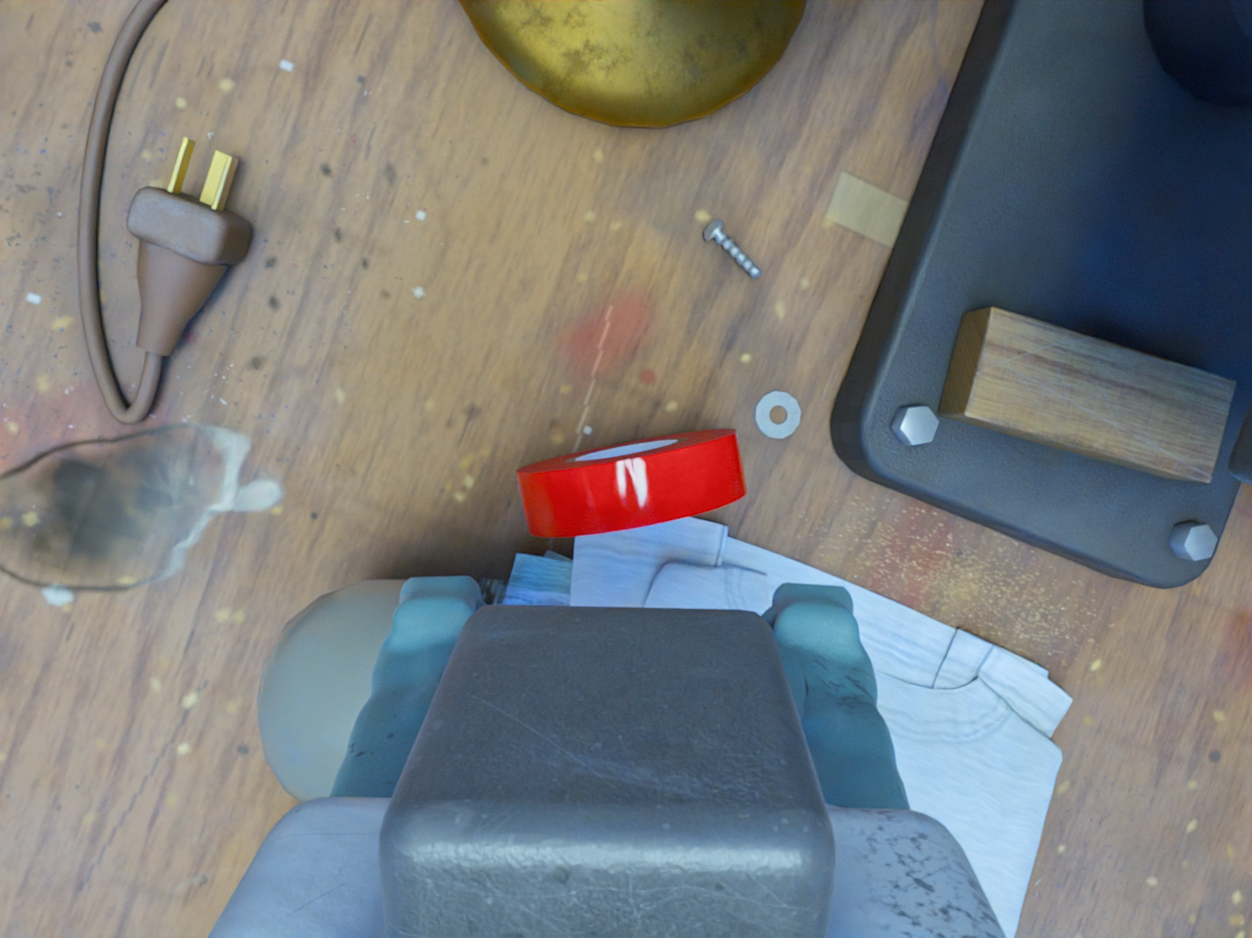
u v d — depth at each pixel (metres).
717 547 0.304
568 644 0.082
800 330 0.315
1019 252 0.298
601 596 0.288
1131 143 0.303
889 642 0.325
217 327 0.279
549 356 0.299
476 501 0.298
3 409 0.270
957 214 0.293
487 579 0.293
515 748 0.066
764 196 0.309
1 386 0.269
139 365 0.276
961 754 0.319
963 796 0.315
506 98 0.291
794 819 0.060
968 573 0.332
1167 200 0.307
